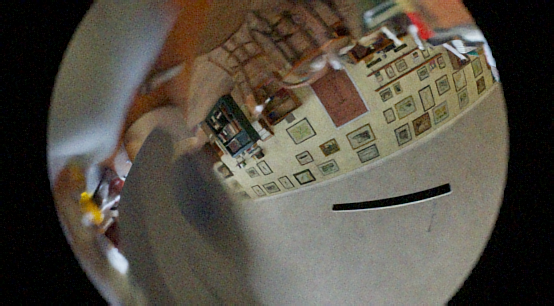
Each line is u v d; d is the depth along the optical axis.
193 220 0.074
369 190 2.699
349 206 1.658
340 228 2.391
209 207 0.074
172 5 0.076
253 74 1.252
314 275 1.719
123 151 0.216
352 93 2.766
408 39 1.514
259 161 4.913
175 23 0.106
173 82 0.219
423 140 2.257
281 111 3.678
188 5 0.093
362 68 2.395
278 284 1.858
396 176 2.356
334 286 1.309
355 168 3.545
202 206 0.076
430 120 2.002
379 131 2.832
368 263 1.331
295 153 4.146
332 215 2.873
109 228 1.366
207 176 0.081
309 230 2.899
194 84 1.375
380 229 1.716
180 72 0.211
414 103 2.107
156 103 0.224
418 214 1.307
